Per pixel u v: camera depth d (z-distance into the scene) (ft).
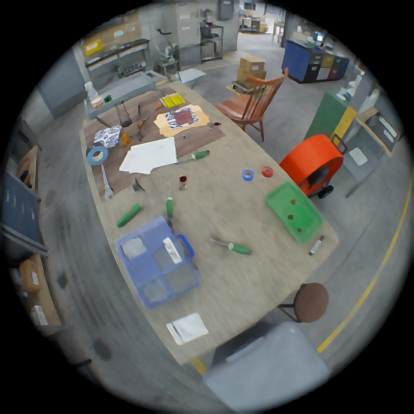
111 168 3.399
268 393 1.500
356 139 6.188
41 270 4.287
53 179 6.579
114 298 4.681
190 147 3.568
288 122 7.778
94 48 6.424
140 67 9.559
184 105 4.198
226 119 3.949
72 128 8.095
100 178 3.305
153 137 3.718
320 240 2.712
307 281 4.876
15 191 4.139
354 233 5.454
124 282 4.914
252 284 2.523
